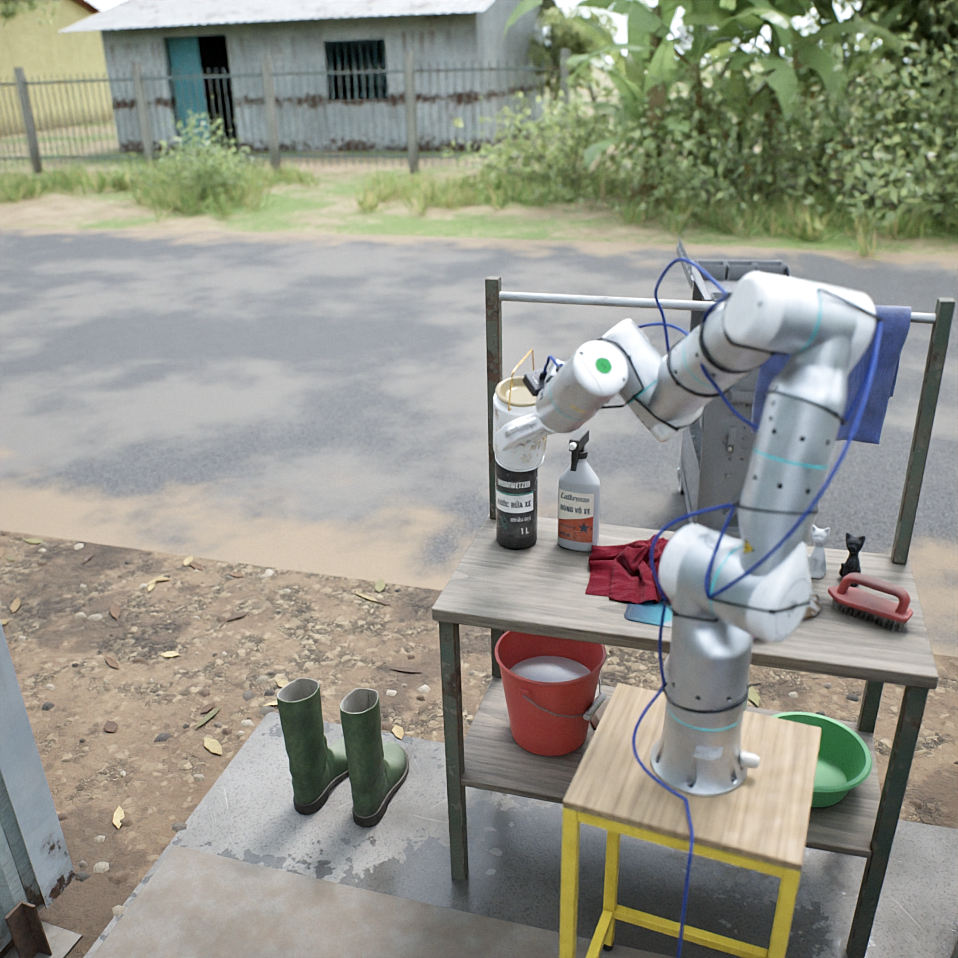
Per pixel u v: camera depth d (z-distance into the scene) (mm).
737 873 2231
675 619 1422
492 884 2221
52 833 2080
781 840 1400
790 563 1293
